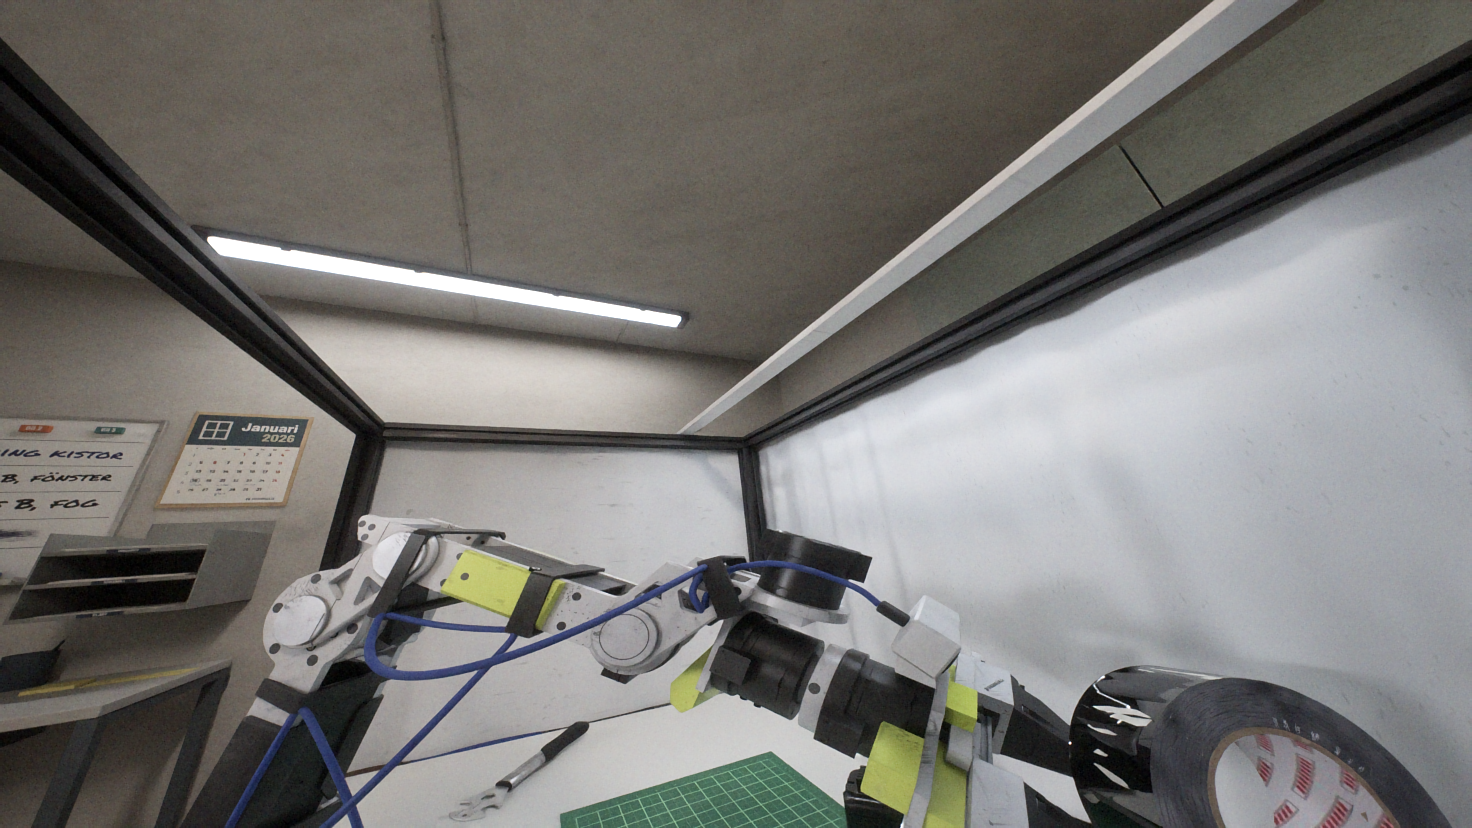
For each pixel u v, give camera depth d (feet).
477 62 3.133
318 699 0.981
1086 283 1.653
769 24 3.025
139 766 3.740
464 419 5.957
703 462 3.983
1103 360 1.672
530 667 2.865
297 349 1.836
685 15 2.941
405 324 6.143
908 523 2.421
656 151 3.933
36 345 4.521
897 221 5.031
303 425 5.160
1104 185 2.948
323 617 1.004
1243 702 0.696
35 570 3.298
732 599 0.881
